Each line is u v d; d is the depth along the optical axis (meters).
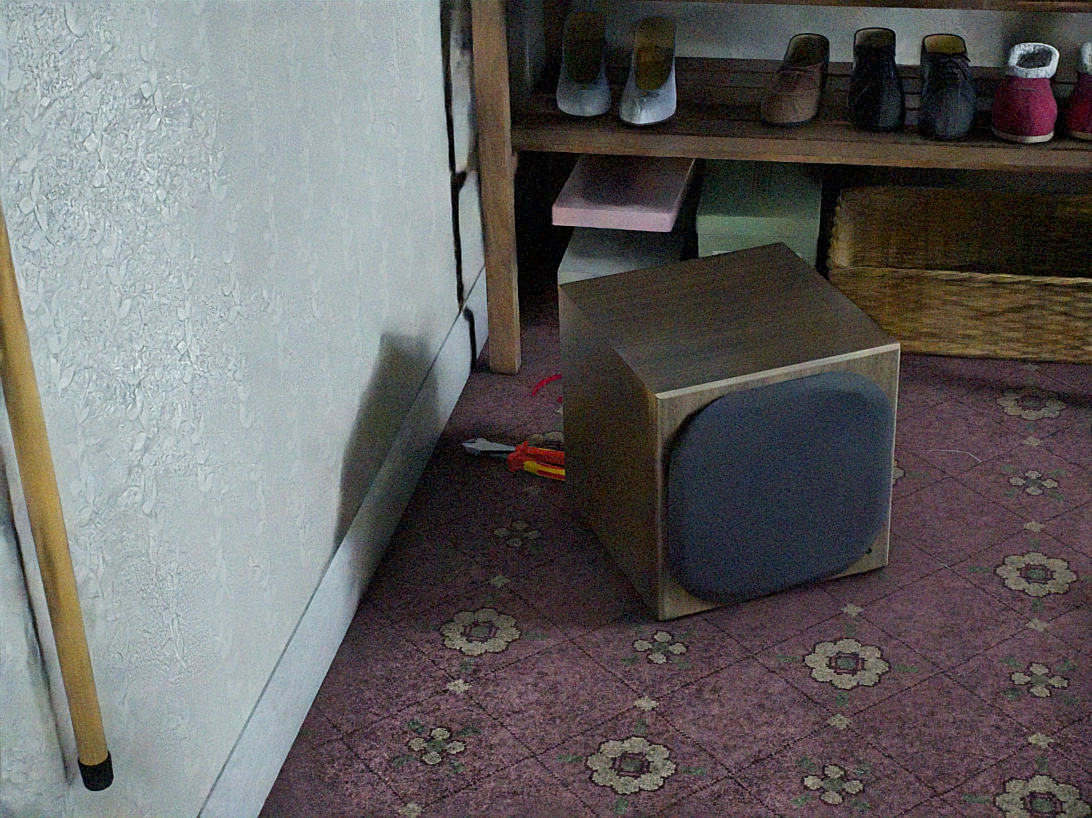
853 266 3.401
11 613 1.623
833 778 2.257
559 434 2.955
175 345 1.939
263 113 2.147
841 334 2.469
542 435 2.954
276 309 2.232
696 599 2.506
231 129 2.053
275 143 2.192
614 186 3.204
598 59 3.226
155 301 1.882
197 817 2.083
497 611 2.564
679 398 2.356
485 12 2.835
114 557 1.825
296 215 2.280
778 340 2.460
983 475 2.815
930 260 3.378
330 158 2.393
